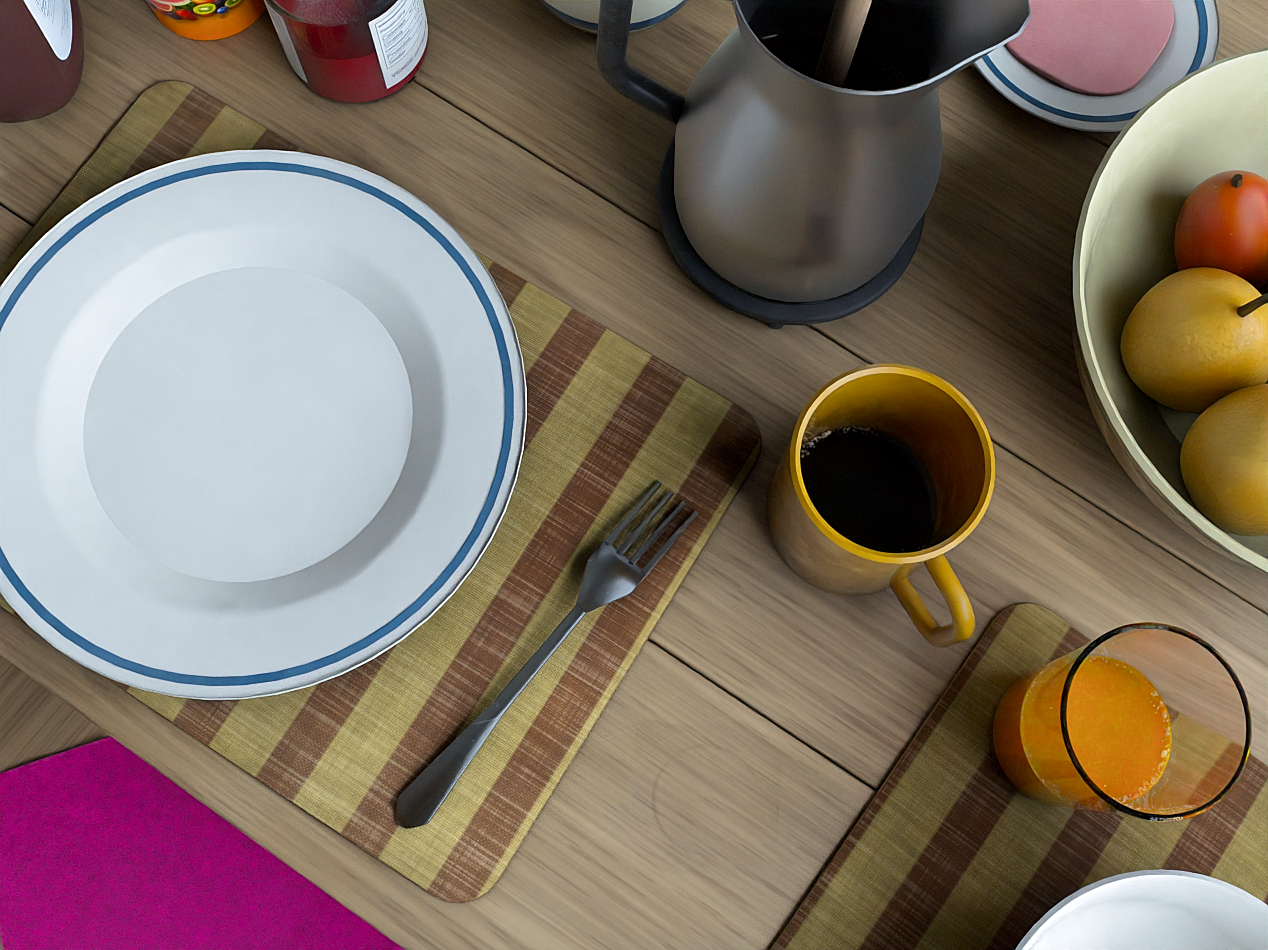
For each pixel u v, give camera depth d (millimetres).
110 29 658
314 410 601
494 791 565
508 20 665
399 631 561
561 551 593
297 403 602
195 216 611
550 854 562
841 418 574
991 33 470
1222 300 547
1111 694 529
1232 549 513
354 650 559
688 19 668
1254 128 608
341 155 643
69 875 831
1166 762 522
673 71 660
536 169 644
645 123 652
